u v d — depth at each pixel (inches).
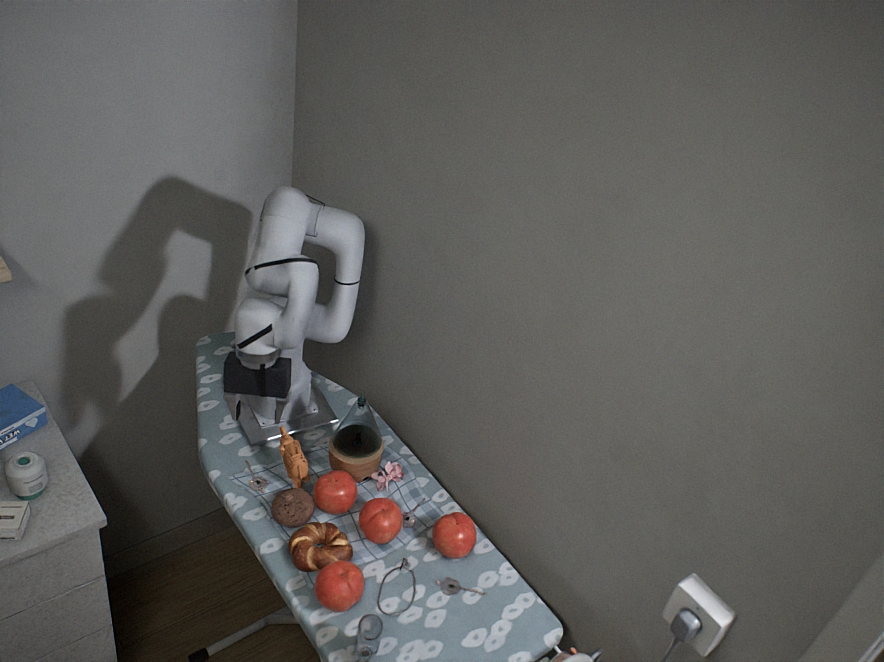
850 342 37.15
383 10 58.01
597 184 46.40
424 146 58.50
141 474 86.81
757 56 36.98
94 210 66.36
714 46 38.50
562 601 60.29
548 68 47.04
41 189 62.80
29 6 55.30
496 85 50.84
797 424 40.46
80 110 61.19
